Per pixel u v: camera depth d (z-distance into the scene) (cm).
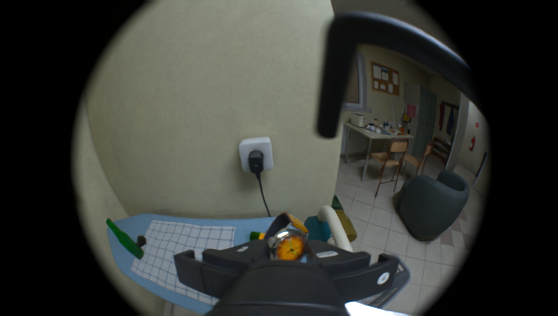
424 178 80.8
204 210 48.5
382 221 123.4
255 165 34.0
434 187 65.8
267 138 36.9
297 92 33.3
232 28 22.5
